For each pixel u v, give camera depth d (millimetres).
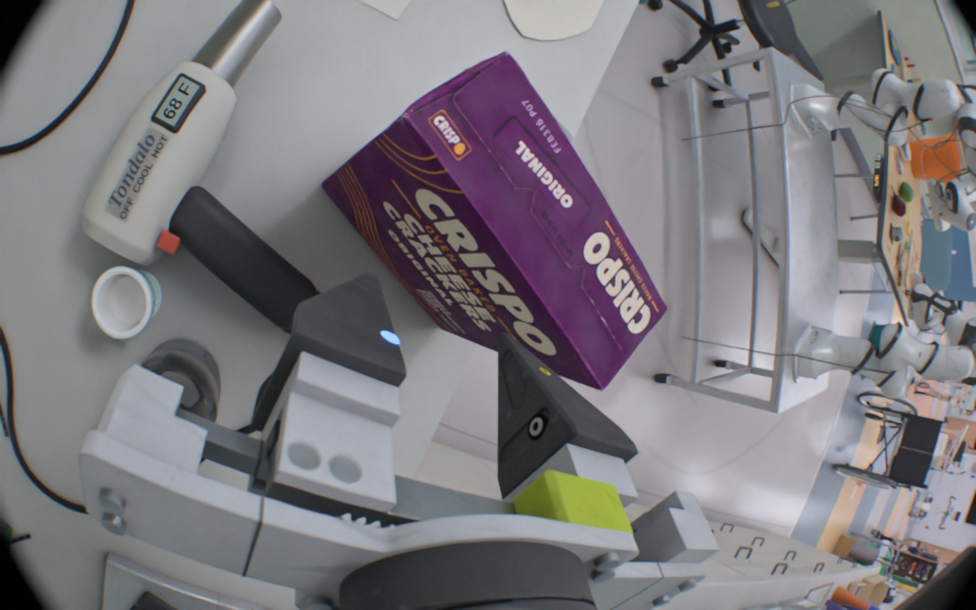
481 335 329
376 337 109
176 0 279
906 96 937
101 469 56
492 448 1525
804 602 955
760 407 1418
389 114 387
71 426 272
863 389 3268
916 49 1633
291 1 330
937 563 3458
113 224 230
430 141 188
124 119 278
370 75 374
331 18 350
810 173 1358
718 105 1881
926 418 2589
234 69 275
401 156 209
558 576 80
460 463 1177
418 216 247
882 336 1136
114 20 253
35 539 242
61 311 266
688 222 1872
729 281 2044
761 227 2081
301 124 352
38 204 246
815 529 3156
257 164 339
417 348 419
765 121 2147
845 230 2756
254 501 70
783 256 1324
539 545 84
